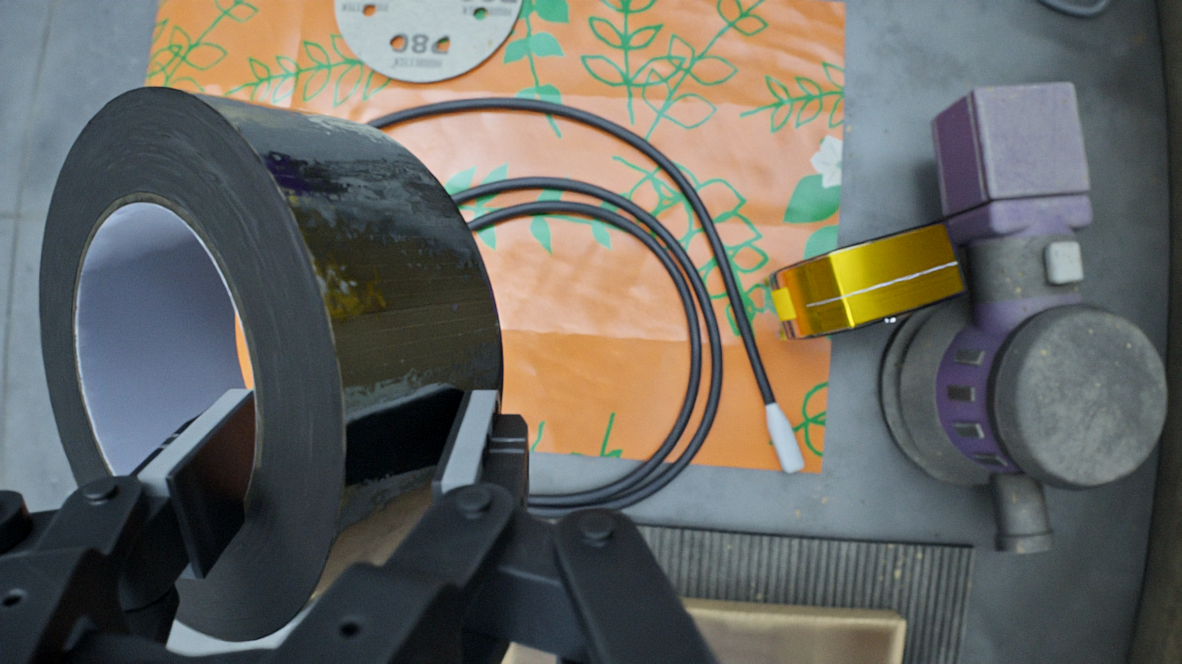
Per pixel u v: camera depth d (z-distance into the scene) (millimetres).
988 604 383
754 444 390
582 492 391
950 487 385
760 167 391
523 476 115
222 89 406
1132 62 381
